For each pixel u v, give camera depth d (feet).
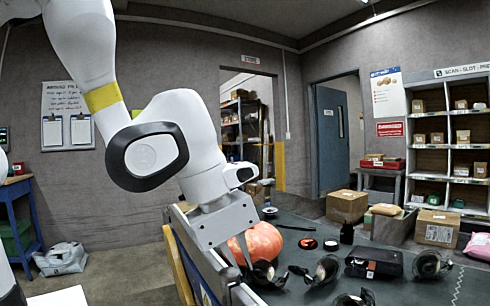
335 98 11.765
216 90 8.339
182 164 0.880
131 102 6.584
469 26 3.853
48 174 5.013
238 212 1.081
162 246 6.702
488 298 0.597
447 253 1.923
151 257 5.883
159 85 7.104
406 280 1.124
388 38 6.583
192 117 0.937
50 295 0.960
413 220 2.801
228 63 8.612
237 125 17.370
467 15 3.795
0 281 0.440
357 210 3.614
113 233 6.171
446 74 4.232
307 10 7.902
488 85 3.392
